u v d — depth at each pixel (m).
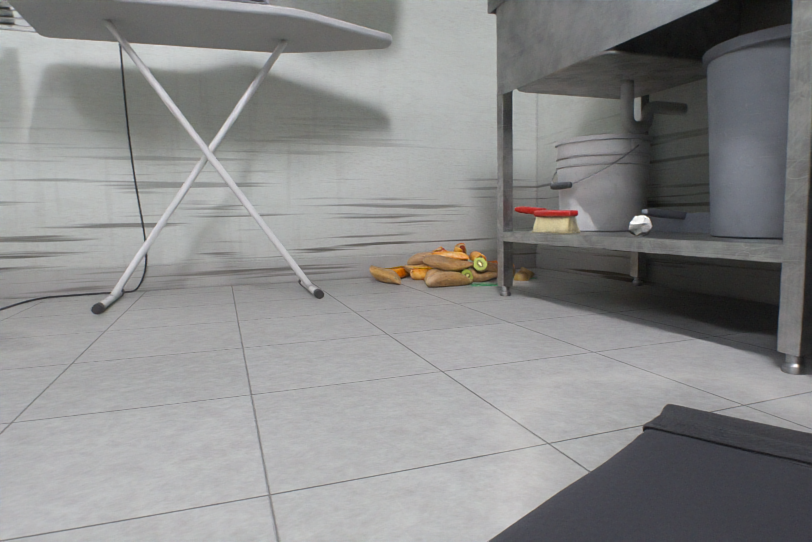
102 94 1.846
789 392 0.726
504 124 1.589
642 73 1.390
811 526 0.399
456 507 0.461
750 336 1.055
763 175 0.929
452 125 2.291
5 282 1.790
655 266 1.790
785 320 0.808
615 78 1.440
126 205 1.904
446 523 0.437
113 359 0.979
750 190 0.950
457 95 2.286
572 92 1.602
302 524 0.439
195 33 1.685
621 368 0.861
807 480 0.467
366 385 0.803
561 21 1.266
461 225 2.347
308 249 2.135
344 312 1.423
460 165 2.320
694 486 0.465
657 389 0.755
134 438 0.619
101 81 1.842
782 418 0.636
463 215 2.346
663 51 1.246
